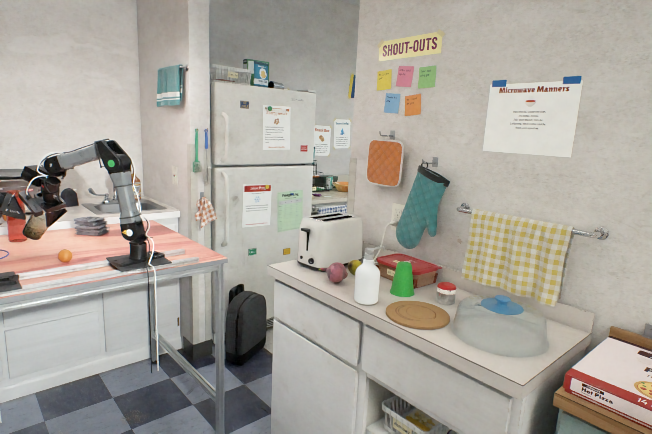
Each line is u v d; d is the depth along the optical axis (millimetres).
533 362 1066
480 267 1434
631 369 1007
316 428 1593
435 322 1242
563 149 1268
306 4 3696
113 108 2855
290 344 1669
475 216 1428
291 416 1712
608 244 1205
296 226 3064
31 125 2579
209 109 2456
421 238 1687
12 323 2156
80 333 2376
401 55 1674
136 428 2055
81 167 2794
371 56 1790
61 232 2118
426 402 1192
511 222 1338
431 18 1560
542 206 1330
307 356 1593
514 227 1330
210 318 2704
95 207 2619
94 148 1579
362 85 1844
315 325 1538
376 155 1764
